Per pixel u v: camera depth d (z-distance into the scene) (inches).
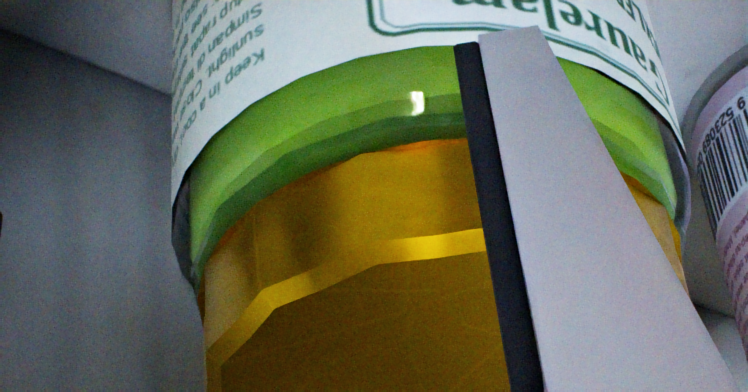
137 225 10.93
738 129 11.81
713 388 3.17
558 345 3.31
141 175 11.24
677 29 11.73
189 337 10.67
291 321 6.86
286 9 7.35
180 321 10.70
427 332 7.09
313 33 7.17
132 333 10.34
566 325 3.35
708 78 12.25
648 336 3.29
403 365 7.33
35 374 9.62
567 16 7.37
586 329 3.33
